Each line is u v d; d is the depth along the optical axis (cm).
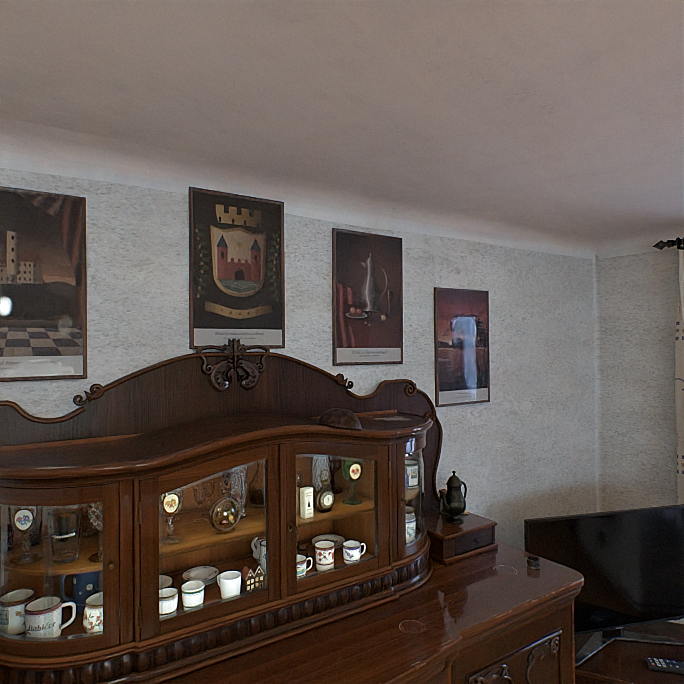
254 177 176.8
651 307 277.2
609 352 296.5
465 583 177.4
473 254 247.2
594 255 302.4
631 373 286.2
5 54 103.1
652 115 133.3
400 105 126.5
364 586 161.5
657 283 274.6
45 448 143.1
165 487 129.0
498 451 255.2
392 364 219.2
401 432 169.2
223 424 155.8
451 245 239.2
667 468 270.7
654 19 94.0
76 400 149.7
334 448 156.5
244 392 178.8
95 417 152.9
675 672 206.2
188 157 159.1
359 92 119.9
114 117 131.6
